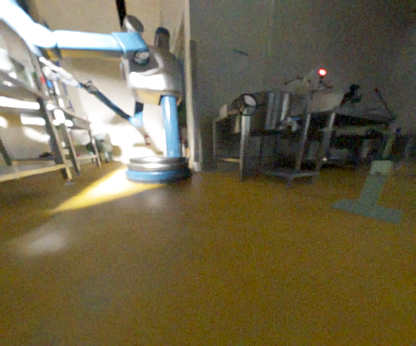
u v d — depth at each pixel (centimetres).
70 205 70.3
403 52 258.2
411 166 223.0
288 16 161.7
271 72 173.5
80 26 246.5
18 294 26.8
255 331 21.2
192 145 165.6
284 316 23.1
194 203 72.3
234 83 159.2
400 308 24.2
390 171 44.4
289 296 26.3
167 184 112.6
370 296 26.2
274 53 167.9
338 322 22.3
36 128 183.7
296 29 170.3
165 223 52.6
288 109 118.8
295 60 182.2
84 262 34.5
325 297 26.1
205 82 146.8
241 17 142.7
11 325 22.1
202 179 131.2
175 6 155.5
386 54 253.7
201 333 21.0
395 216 56.2
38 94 89.2
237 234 45.6
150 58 98.4
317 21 178.5
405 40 254.7
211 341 20.1
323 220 54.4
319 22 180.1
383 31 232.9
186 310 24.0
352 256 36.0
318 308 24.3
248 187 102.6
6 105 118.9
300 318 22.8
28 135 169.3
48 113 98.7
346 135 250.3
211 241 42.2
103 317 23.1
